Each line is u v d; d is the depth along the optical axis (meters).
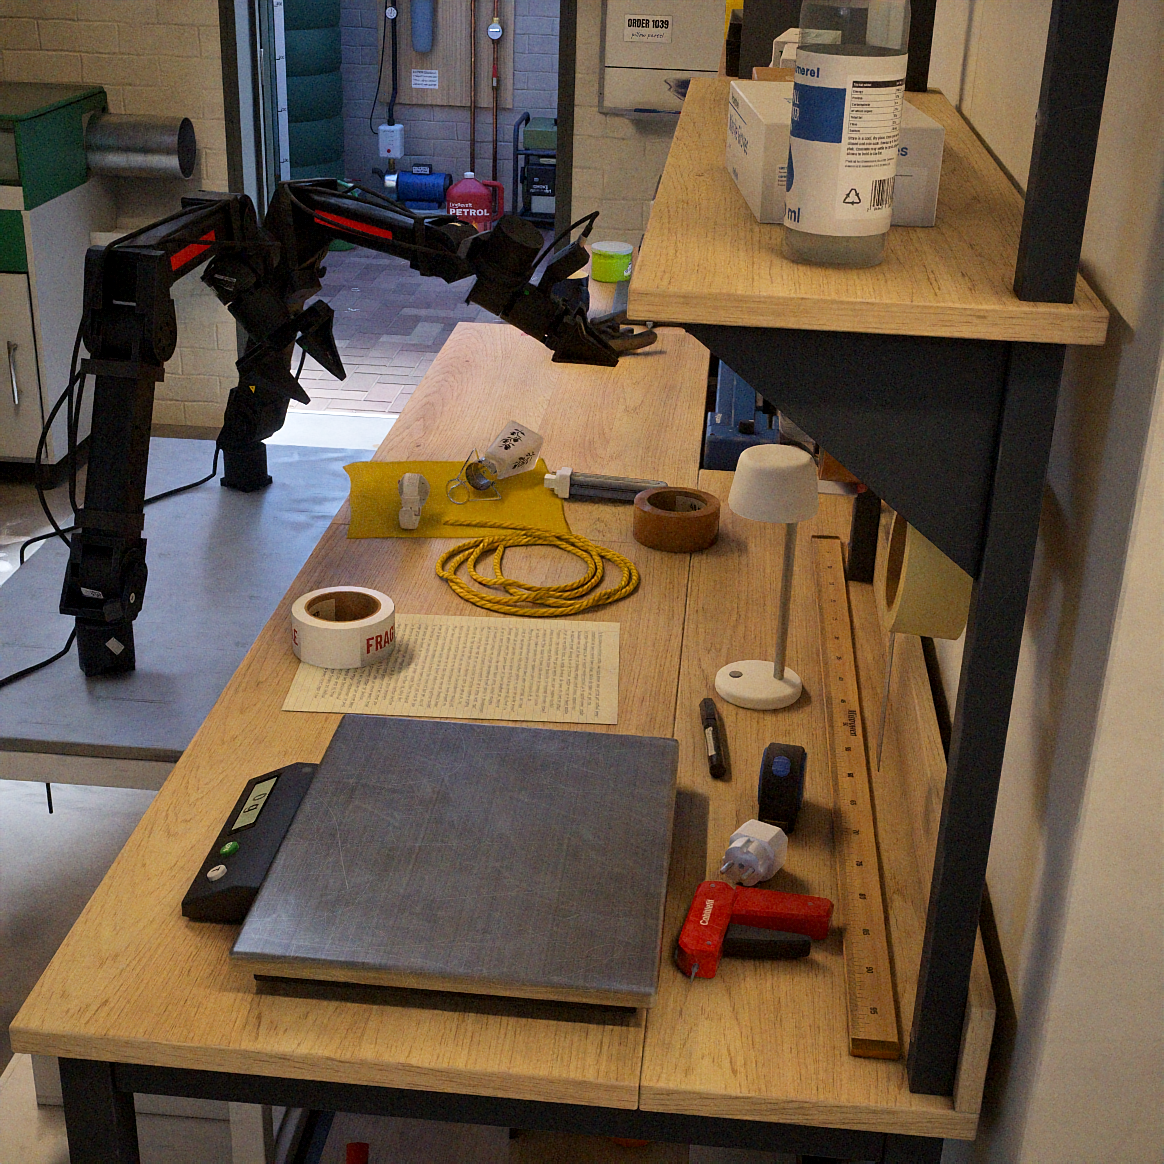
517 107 8.118
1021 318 0.936
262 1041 1.208
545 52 8.001
